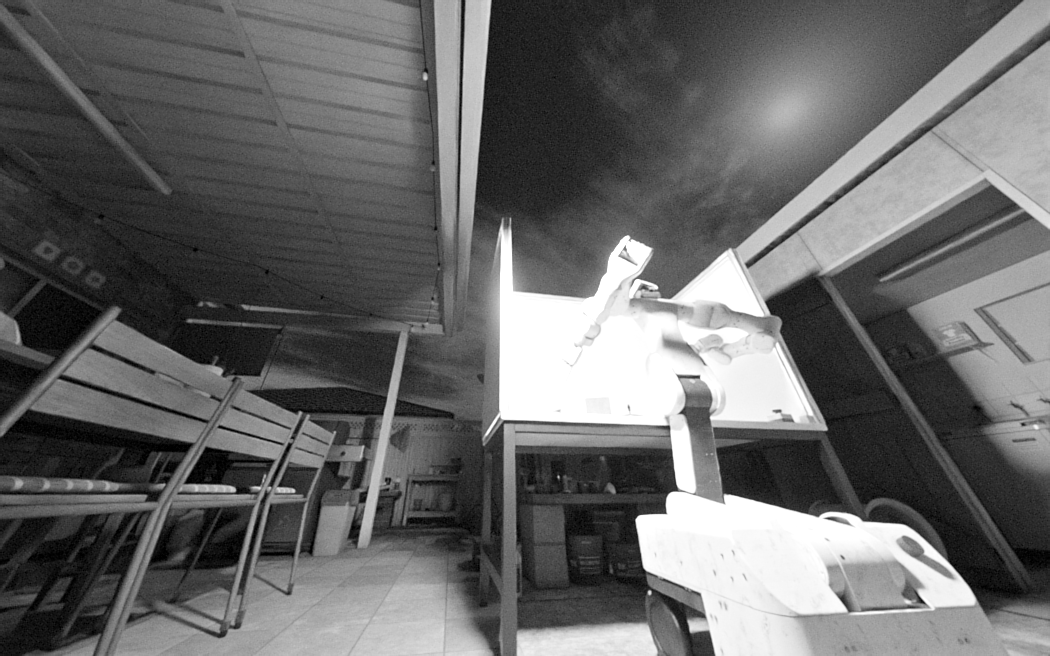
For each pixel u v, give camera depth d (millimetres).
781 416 1426
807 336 2528
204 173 2393
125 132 2128
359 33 1669
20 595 1569
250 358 3702
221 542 2423
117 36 1676
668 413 1166
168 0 1552
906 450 1945
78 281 2775
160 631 1149
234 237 2993
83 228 2780
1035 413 2660
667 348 1288
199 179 2448
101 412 682
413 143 2188
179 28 1642
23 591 1629
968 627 612
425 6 1539
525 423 1160
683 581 826
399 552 2712
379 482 3223
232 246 3104
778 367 1603
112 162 2326
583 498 1847
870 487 2046
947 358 3168
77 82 1870
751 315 1362
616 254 1203
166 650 1011
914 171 2048
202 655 977
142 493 976
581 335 1357
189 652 996
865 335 2293
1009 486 2378
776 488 5790
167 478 4244
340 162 2292
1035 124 1615
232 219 2794
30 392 563
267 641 1069
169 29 1647
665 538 911
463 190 2369
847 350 2287
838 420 2263
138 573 823
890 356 3497
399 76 1813
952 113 1926
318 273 3487
